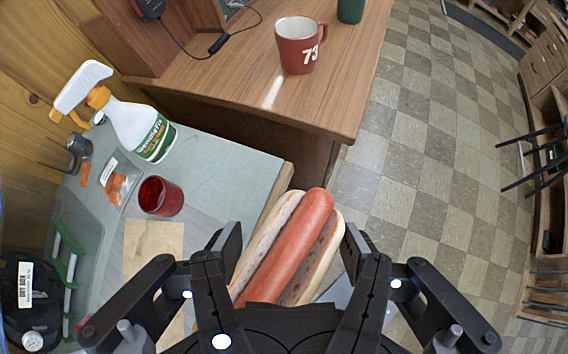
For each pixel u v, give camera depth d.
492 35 1.336
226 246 0.100
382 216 1.018
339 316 0.058
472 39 1.316
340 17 0.408
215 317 0.051
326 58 0.388
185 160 0.346
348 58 0.385
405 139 1.109
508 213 0.912
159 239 0.313
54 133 0.325
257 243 0.115
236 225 0.121
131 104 0.247
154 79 0.430
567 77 0.469
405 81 1.212
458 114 1.118
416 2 1.494
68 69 0.294
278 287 0.104
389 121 1.146
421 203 1.010
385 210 1.024
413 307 0.076
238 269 0.112
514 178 0.958
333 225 0.114
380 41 0.394
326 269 0.111
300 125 0.372
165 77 0.426
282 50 0.328
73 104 0.158
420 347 0.802
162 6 0.291
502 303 0.767
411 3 1.487
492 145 1.038
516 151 1.001
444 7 1.468
